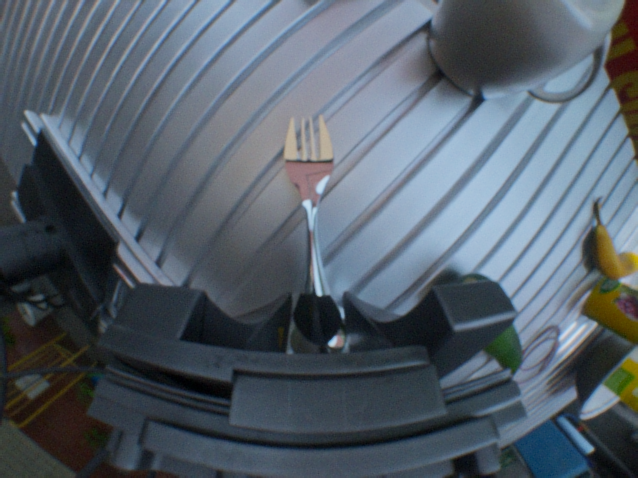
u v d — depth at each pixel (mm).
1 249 78
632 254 131
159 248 174
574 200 138
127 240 162
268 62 130
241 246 168
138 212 166
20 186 117
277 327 97
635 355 157
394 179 150
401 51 132
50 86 128
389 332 59
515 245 156
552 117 129
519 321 178
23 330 1066
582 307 171
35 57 115
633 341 104
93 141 148
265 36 123
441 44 100
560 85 110
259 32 122
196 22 118
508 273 165
